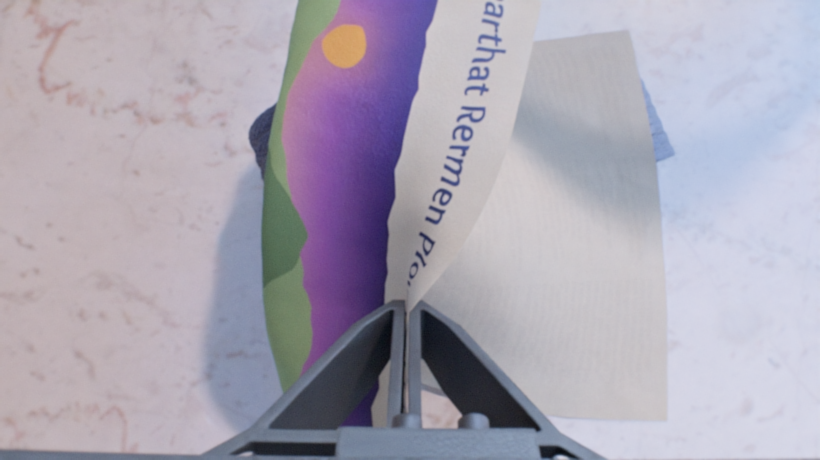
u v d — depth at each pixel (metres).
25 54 0.204
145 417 0.187
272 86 0.203
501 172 0.168
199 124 0.201
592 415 0.188
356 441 0.060
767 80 0.206
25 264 0.194
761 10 0.210
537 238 0.170
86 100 0.202
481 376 0.105
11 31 0.205
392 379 0.090
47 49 0.204
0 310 0.191
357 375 0.116
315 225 0.130
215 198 0.198
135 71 0.203
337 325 0.140
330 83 0.122
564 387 0.186
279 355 0.148
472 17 0.122
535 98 0.194
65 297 0.192
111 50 0.204
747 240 0.198
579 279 0.181
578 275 0.181
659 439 0.189
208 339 0.191
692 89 0.205
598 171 0.192
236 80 0.203
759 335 0.194
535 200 0.173
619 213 0.191
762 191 0.201
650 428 0.189
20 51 0.204
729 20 0.209
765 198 0.200
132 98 0.202
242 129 0.201
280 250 0.132
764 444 0.189
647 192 0.196
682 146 0.202
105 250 0.195
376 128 0.123
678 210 0.199
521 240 0.165
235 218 0.197
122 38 0.205
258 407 0.188
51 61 0.204
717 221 0.199
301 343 0.144
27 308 0.192
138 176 0.198
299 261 0.133
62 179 0.198
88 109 0.201
